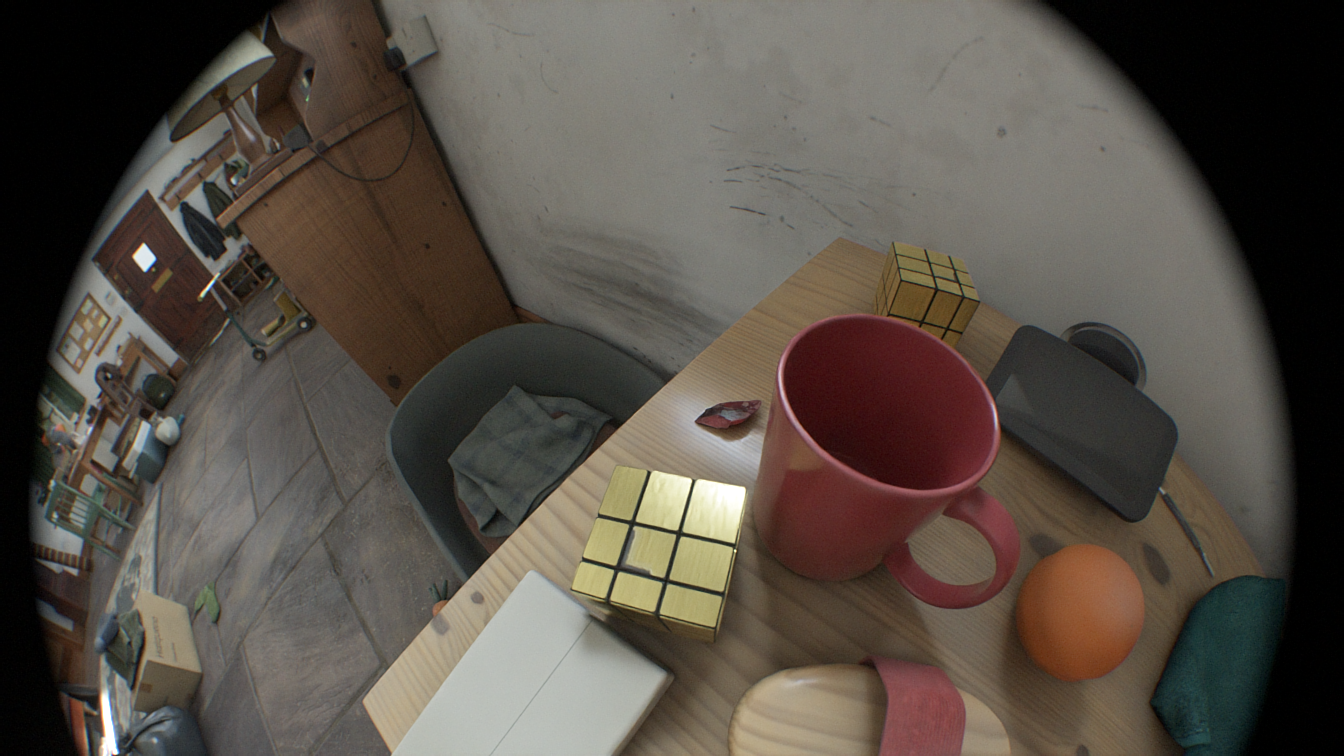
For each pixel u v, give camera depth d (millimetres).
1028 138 141
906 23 125
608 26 251
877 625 171
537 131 456
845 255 303
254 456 1299
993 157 175
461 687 149
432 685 184
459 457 909
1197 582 130
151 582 1096
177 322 2141
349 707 780
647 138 375
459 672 152
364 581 932
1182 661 101
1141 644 131
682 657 178
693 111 312
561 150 468
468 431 1039
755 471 216
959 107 161
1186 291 108
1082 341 178
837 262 298
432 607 875
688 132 339
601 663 148
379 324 778
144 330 1766
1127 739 111
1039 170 154
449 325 934
